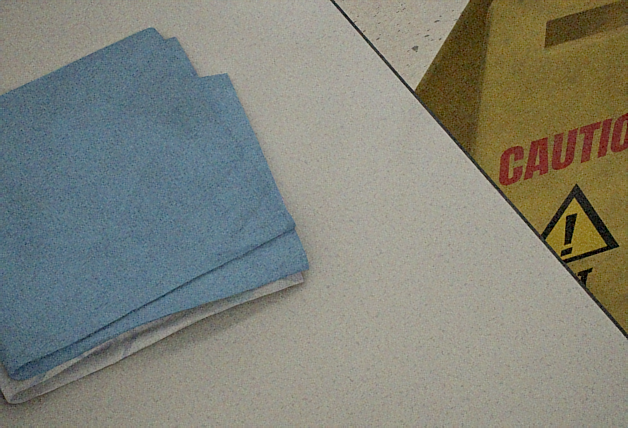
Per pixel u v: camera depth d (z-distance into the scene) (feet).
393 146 1.778
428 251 1.671
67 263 1.637
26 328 1.548
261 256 1.630
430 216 1.705
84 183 1.714
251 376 1.563
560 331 1.595
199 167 1.728
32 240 1.658
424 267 1.656
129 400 1.546
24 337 1.534
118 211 1.685
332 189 1.734
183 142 1.754
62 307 1.588
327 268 1.657
